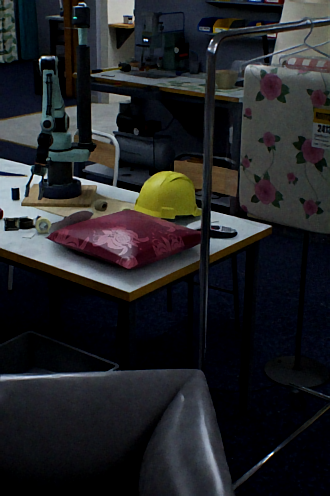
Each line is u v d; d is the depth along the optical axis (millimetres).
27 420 1995
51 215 3100
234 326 4001
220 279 4555
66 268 2602
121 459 1997
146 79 5656
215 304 4240
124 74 5854
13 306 4195
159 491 1780
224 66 5853
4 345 3329
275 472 2913
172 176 3009
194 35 5947
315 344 3834
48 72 2948
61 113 3141
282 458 2991
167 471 1798
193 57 6003
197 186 3846
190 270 2658
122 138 6062
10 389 2035
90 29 9219
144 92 5401
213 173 3778
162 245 2602
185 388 2045
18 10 12196
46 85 2945
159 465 1839
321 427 3184
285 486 2841
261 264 4774
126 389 2050
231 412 3274
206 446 1795
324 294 4378
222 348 3784
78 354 3283
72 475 1984
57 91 3051
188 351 3581
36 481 1988
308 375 3523
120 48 9359
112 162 4157
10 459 1984
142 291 2479
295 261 4825
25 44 12362
